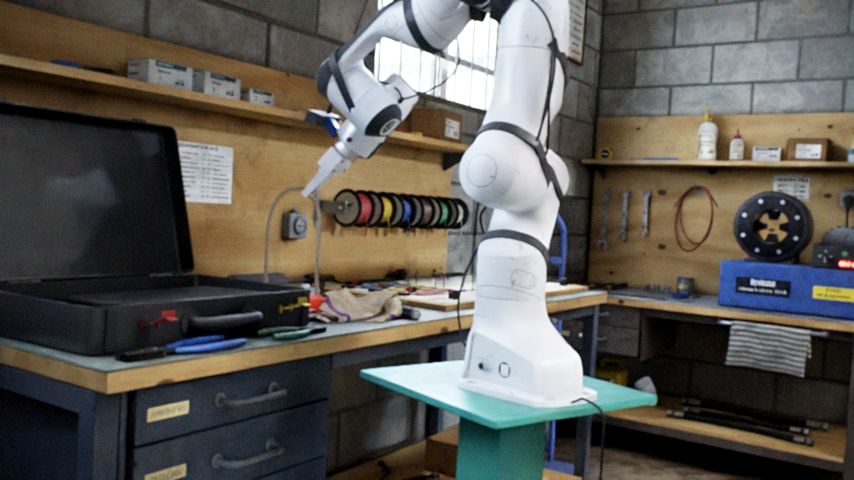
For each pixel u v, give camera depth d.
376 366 2.733
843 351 3.565
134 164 1.713
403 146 2.729
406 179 2.757
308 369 1.436
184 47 1.932
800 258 3.642
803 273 3.209
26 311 1.224
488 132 1.163
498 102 1.189
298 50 2.301
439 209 2.703
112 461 1.117
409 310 1.725
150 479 1.160
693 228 3.916
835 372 3.583
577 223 4.123
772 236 3.368
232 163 2.086
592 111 4.191
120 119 1.650
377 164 2.612
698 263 3.902
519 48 1.174
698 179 3.903
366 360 1.602
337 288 2.128
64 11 1.696
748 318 3.225
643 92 4.087
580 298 2.461
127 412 1.138
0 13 1.558
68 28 1.678
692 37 3.944
